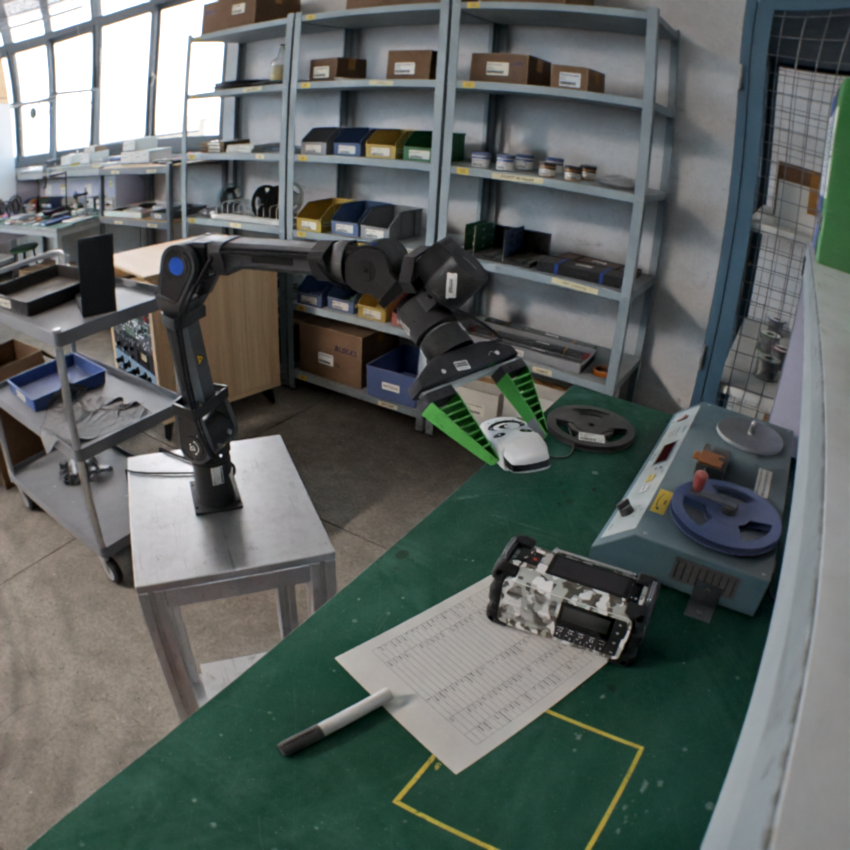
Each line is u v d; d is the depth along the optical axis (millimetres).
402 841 522
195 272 817
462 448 2796
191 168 3609
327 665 724
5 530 2049
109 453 2307
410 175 2878
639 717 664
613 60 2159
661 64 2062
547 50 2279
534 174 2229
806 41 1139
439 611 816
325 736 632
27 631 1642
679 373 2583
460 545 940
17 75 4479
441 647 760
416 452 2746
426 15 2190
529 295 2818
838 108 703
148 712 1475
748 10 950
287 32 2386
